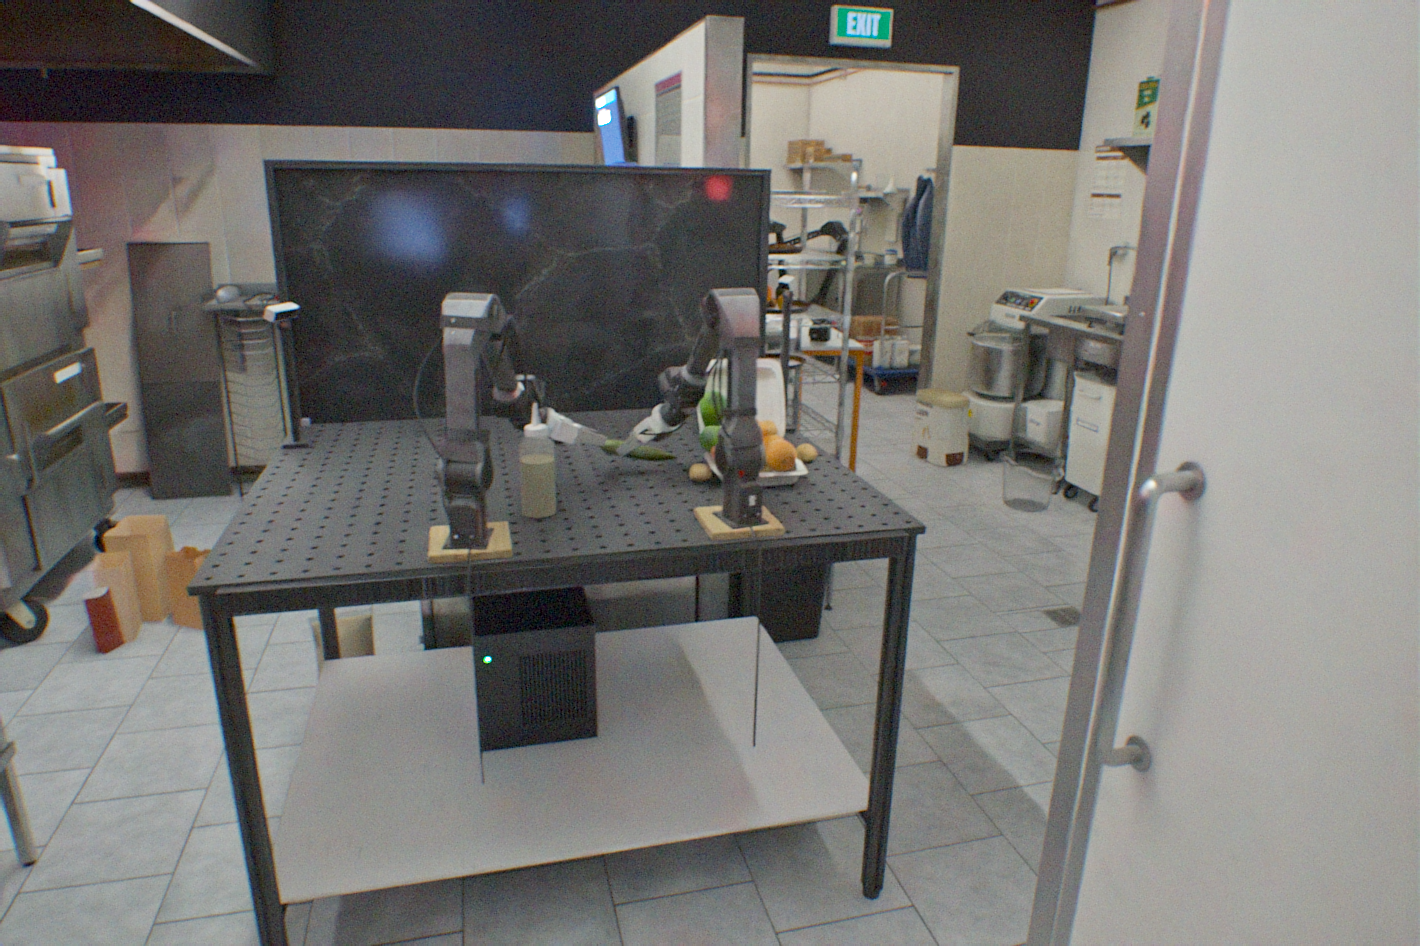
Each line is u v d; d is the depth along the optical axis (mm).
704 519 1745
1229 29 896
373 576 1511
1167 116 1100
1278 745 892
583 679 2191
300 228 2280
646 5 4622
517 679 2146
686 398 1891
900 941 1939
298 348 2362
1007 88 5243
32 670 2914
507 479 2008
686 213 2520
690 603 2958
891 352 7165
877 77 8061
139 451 4622
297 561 1556
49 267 3280
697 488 1974
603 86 4332
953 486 4947
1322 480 829
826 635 3277
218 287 4491
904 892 2077
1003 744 2645
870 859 2017
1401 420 751
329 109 4394
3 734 1988
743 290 1676
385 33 4359
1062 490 4915
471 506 1561
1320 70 802
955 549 4082
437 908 2002
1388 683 775
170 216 4348
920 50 5049
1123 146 4788
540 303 2490
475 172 2348
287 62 4288
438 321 2434
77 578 3596
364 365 2418
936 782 2470
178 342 4428
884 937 1949
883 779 1957
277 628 3239
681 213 2517
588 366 2576
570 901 2033
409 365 2448
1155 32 4805
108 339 4434
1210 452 959
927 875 2130
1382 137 750
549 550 1626
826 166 8570
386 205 2316
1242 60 884
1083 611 1318
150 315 4381
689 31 2703
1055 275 5679
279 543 1631
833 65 4981
